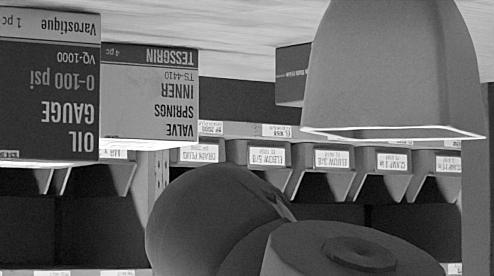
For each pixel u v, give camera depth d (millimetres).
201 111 3029
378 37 685
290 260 116
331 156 2721
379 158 2810
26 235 2734
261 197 132
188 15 831
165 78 965
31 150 792
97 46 821
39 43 800
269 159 2632
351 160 2757
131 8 804
